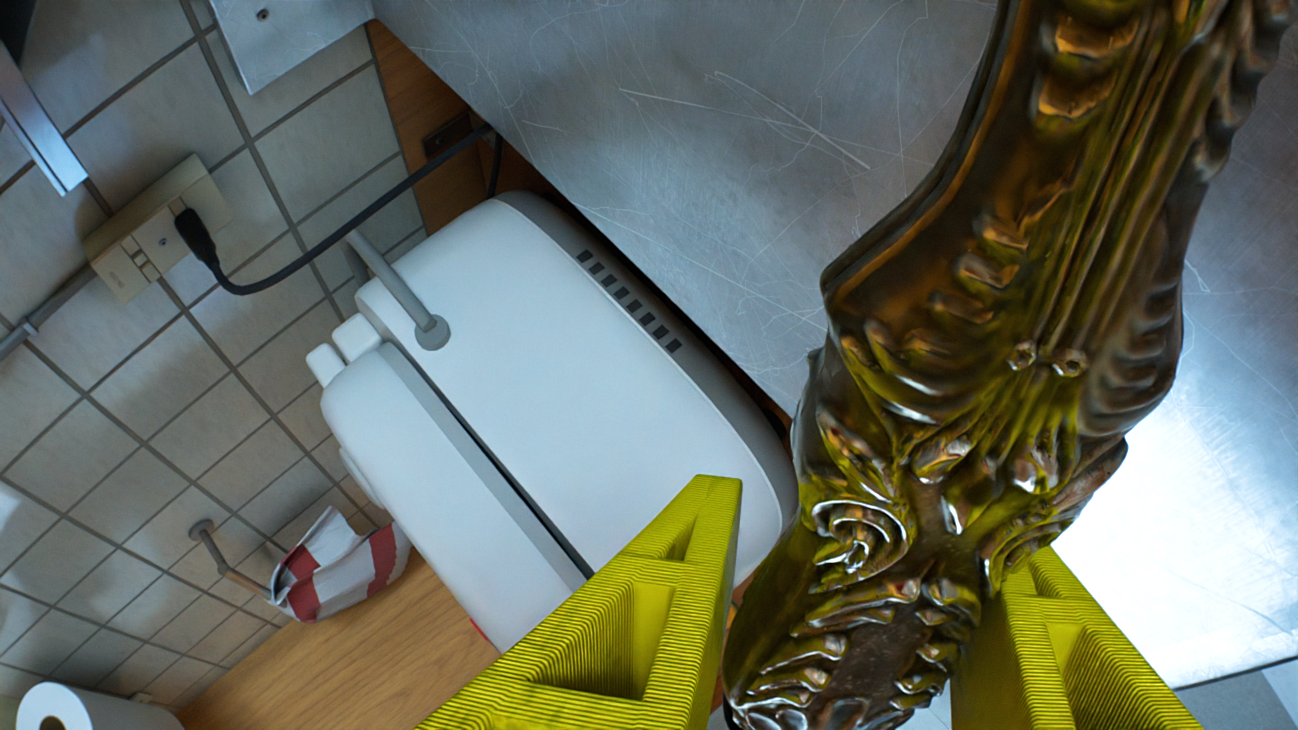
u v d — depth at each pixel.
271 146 0.529
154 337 0.564
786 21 0.229
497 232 0.587
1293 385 0.161
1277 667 0.410
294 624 1.104
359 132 0.584
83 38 0.359
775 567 0.063
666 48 0.283
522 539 0.500
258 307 0.635
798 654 0.061
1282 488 0.180
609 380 0.538
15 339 0.446
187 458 0.692
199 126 0.469
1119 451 0.050
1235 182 0.147
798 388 0.371
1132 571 0.255
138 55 0.397
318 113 0.541
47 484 0.562
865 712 0.065
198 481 0.728
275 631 1.092
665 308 0.566
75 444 0.563
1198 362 0.184
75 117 0.390
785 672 0.062
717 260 0.355
